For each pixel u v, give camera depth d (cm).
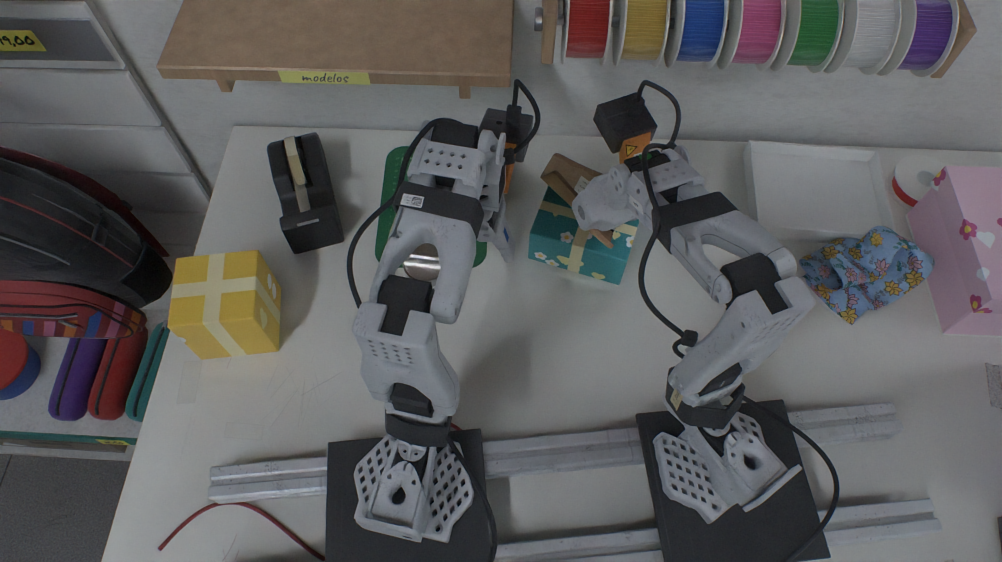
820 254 74.6
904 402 69.1
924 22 59.6
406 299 43.4
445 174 47.3
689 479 60.0
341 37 67.4
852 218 79.8
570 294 75.6
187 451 67.3
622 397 69.7
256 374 71.2
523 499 64.8
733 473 55.1
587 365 71.4
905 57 61.5
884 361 71.3
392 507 53.7
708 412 55.4
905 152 85.2
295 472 63.2
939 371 70.7
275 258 78.2
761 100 81.3
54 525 149.5
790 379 70.5
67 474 155.1
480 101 83.9
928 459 66.2
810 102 81.2
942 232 73.1
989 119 81.9
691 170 51.3
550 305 74.9
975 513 63.7
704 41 61.3
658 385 70.3
